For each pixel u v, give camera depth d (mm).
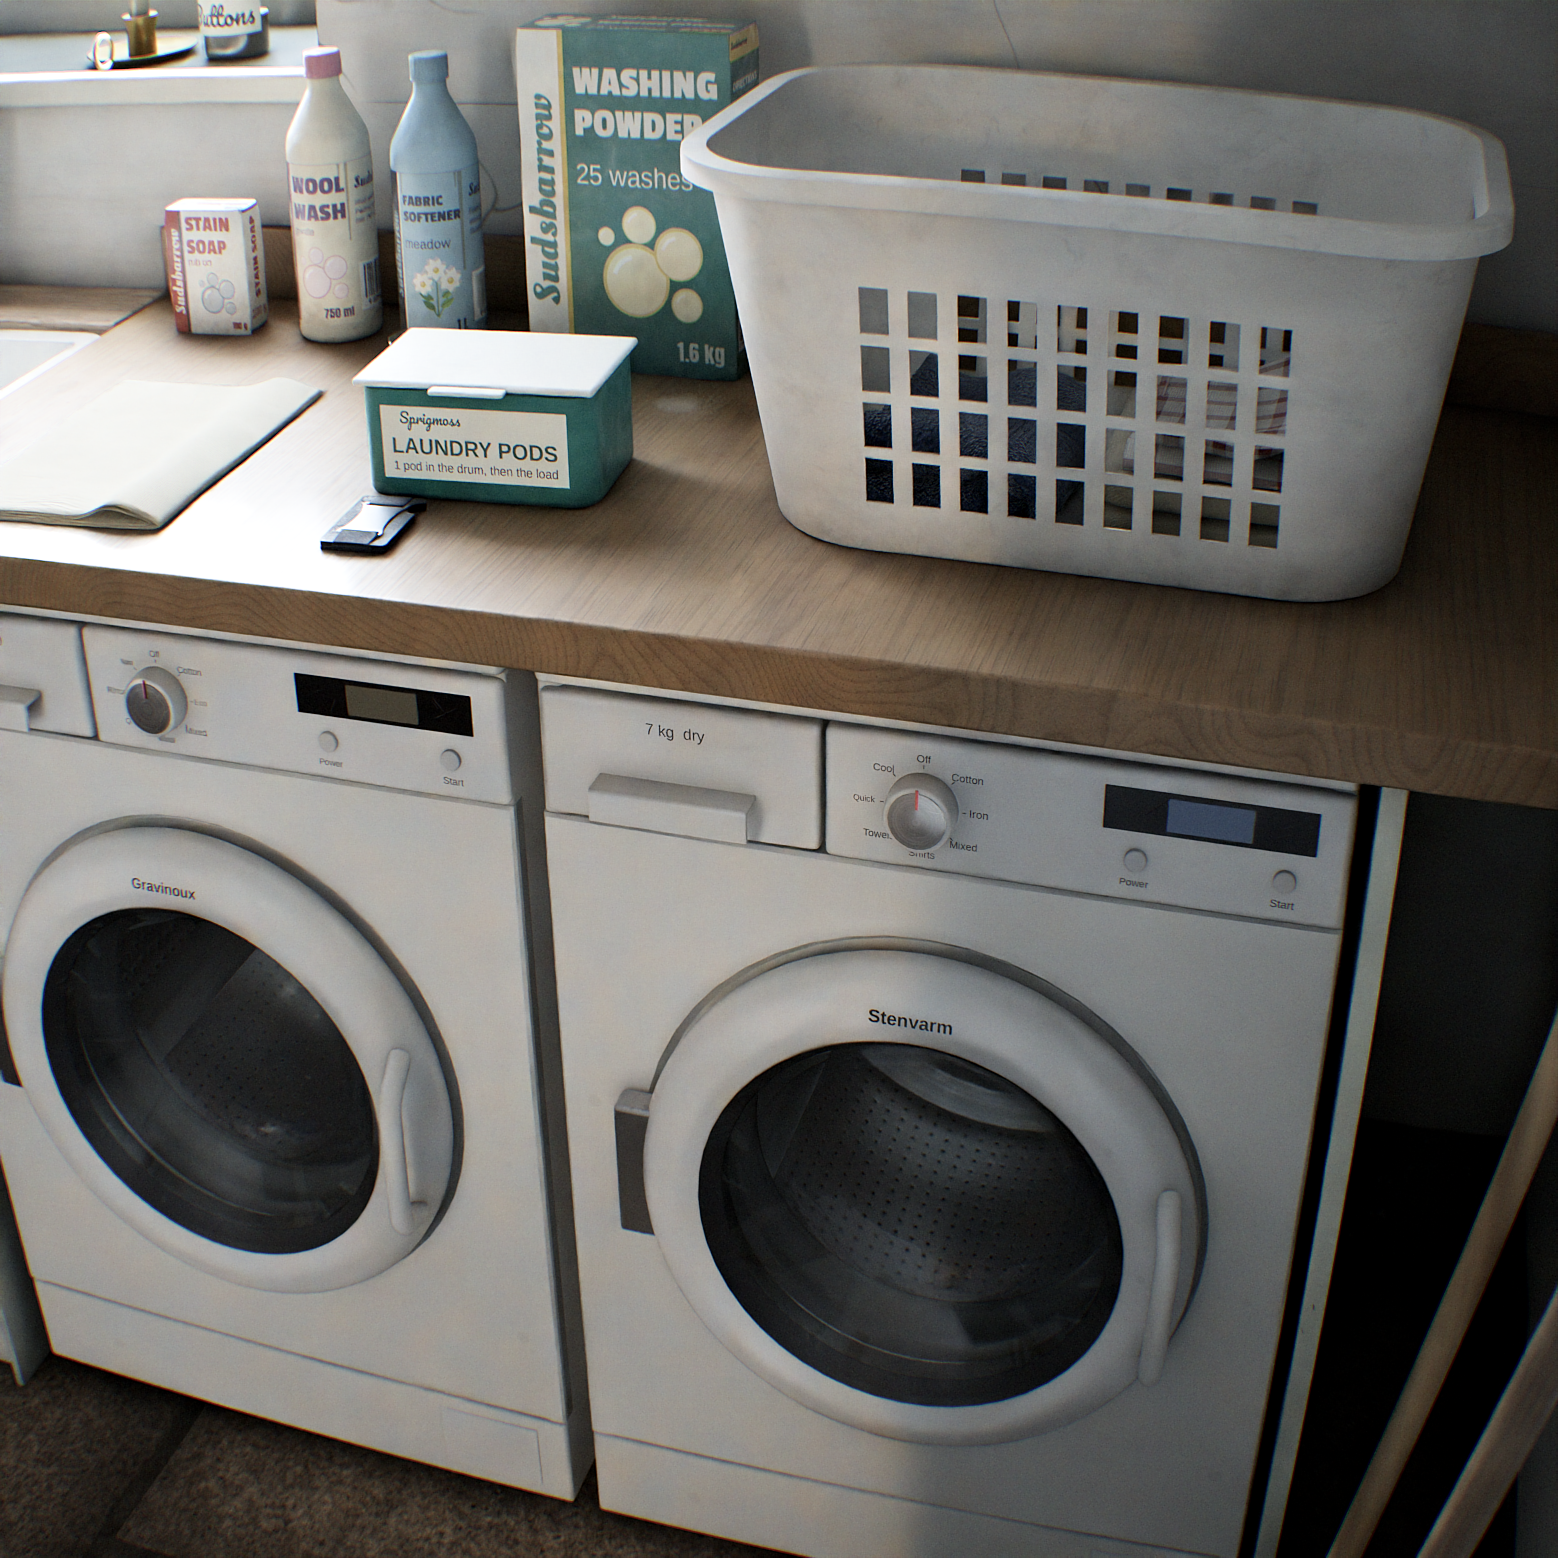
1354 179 1603
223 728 1663
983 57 1814
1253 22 1724
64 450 1744
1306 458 1388
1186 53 1754
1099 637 1412
